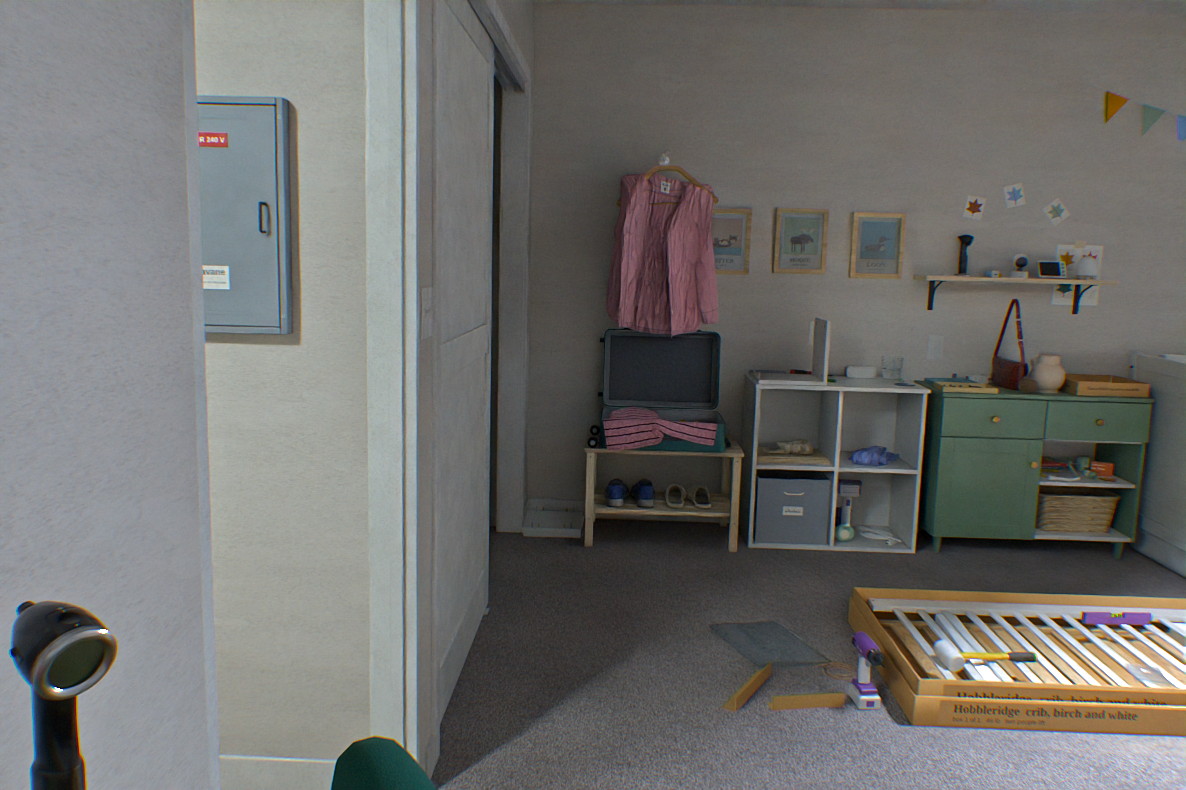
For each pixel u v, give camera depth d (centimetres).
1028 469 417.2
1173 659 295.4
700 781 236.1
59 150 74.8
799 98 439.7
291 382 212.2
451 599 275.1
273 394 212.8
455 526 278.1
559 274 455.2
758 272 451.9
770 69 438.3
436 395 225.9
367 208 204.2
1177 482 401.7
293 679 222.5
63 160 75.4
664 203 419.8
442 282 246.5
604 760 244.8
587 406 464.0
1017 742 259.7
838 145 442.2
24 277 71.0
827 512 428.6
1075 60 433.2
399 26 196.8
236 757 224.7
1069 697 265.9
